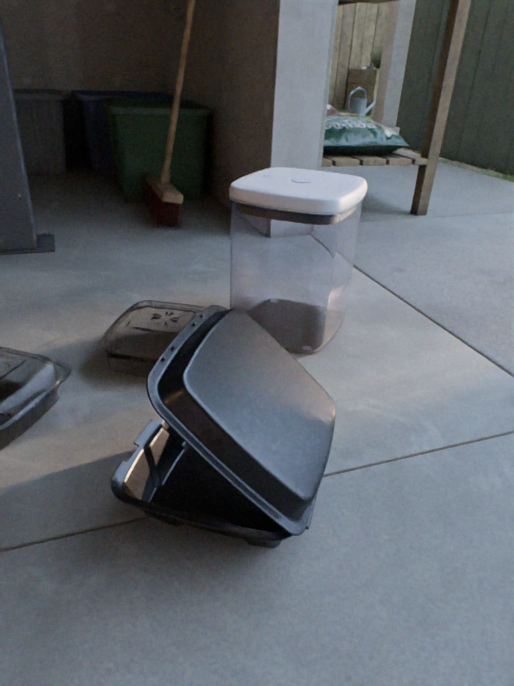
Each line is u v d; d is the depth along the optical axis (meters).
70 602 0.505
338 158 1.724
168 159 1.644
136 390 0.829
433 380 0.893
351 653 0.472
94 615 0.494
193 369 0.512
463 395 0.856
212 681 0.446
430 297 1.218
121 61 2.450
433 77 3.150
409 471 0.689
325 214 0.818
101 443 0.713
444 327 1.083
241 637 0.481
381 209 1.952
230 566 0.548
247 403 0.539
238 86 1.617
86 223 1.633
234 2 1.557
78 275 1.248
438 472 0.690
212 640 0.478
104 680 0.443
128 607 0.503
